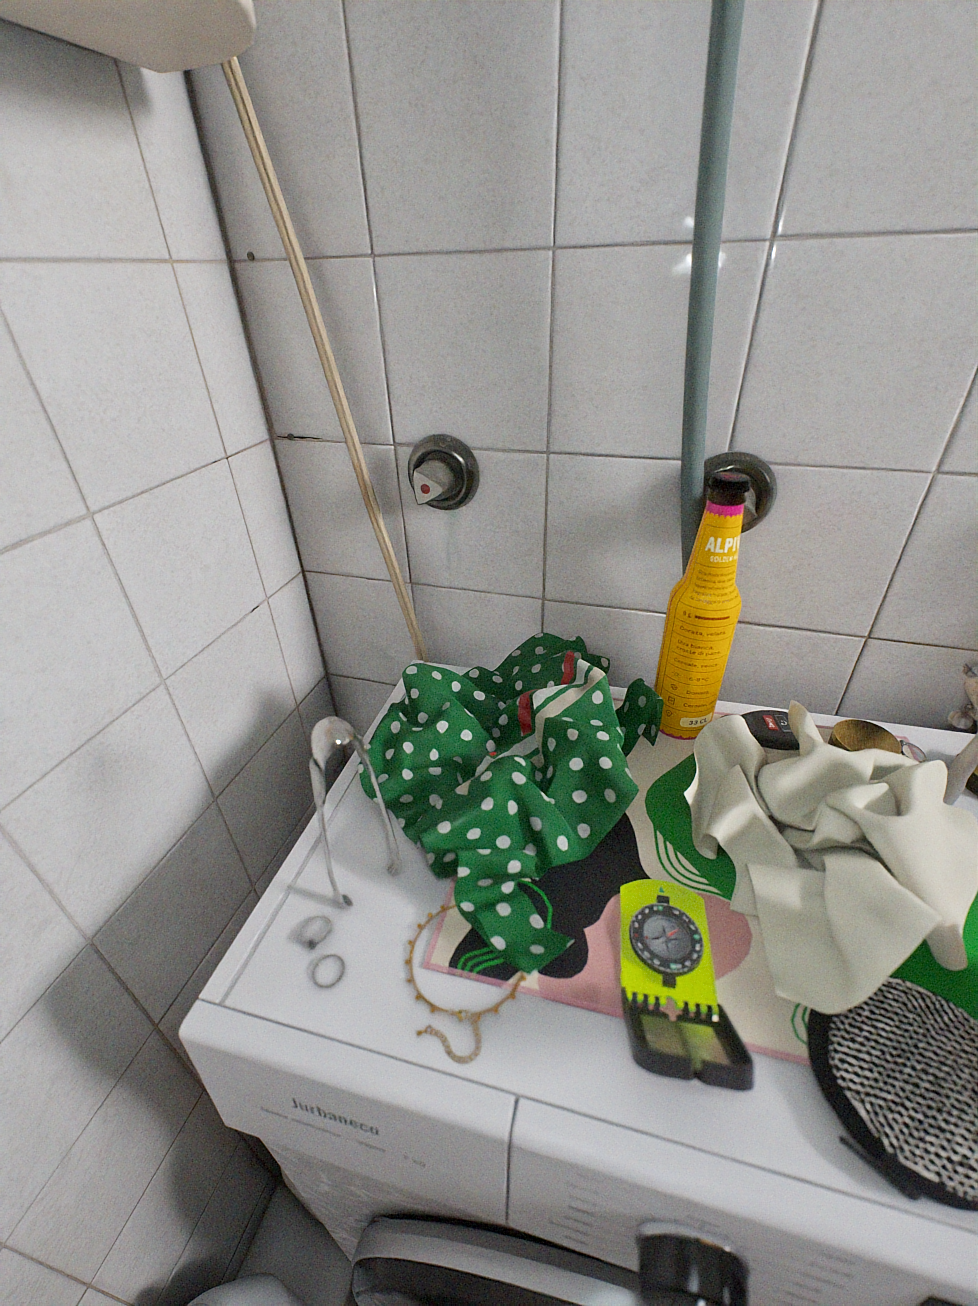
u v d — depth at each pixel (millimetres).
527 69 377
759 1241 263
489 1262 367
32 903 406
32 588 376
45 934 418
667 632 463
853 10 325
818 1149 271
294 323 513
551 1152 275
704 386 412
